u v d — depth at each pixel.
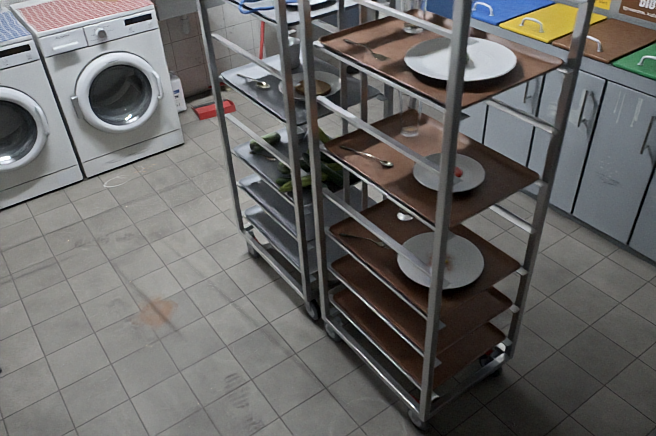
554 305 2.422
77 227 2.992
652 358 2.191
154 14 3.095
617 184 2.537
